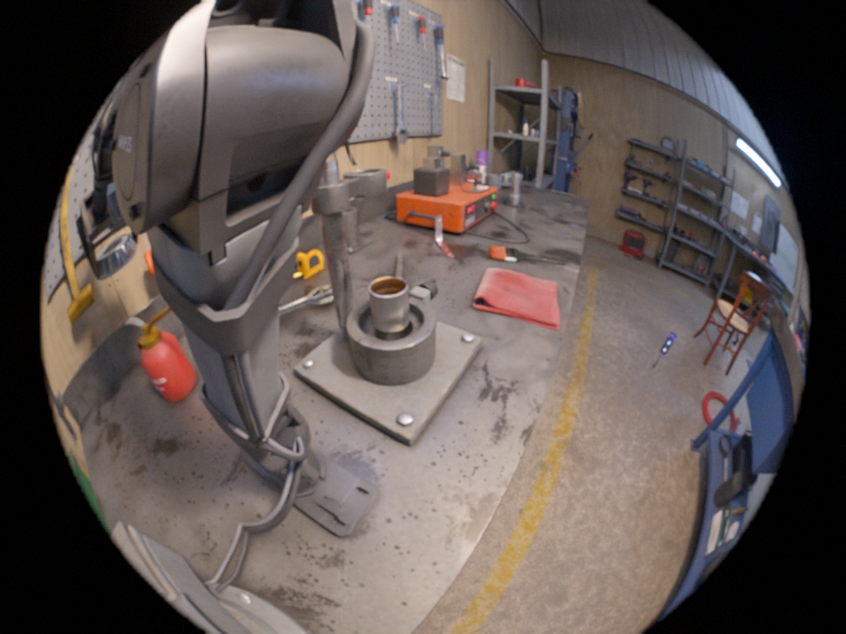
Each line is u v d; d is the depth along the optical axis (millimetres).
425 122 1115
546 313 555
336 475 295
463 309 578
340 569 207
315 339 505
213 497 246
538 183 1748
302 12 63
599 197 3257
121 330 367
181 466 267
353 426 364
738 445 681
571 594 606
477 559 818
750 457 598
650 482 947
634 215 3062
